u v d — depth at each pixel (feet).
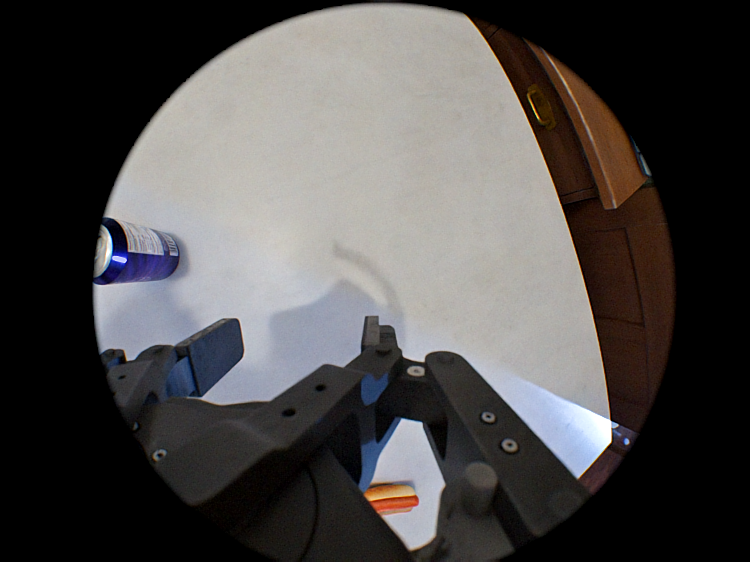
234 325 0.383
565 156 1.606
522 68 1.470
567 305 1.532
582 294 1.570
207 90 0.880
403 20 1.084
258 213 0.994
